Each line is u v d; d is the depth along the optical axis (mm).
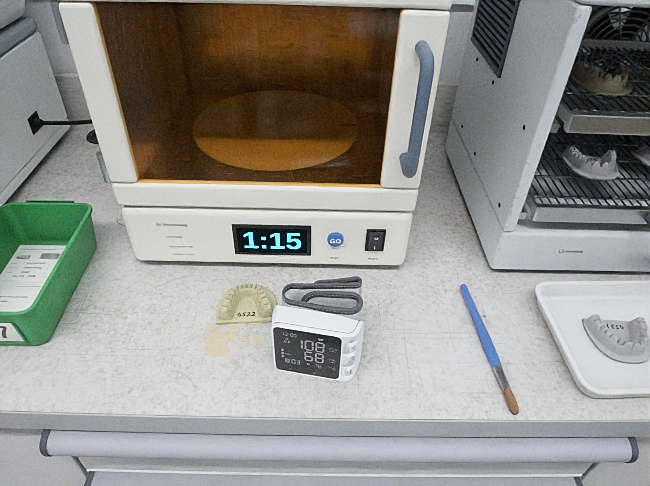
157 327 520
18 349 492
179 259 578
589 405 460
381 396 463
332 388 469
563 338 520
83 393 456
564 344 489
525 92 495
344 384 472
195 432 458
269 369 483
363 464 545
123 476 557
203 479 557
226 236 553
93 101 447
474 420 446
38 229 605
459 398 464
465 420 446
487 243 599
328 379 476
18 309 527
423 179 760
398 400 460
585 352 506
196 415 443
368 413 449
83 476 570
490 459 462
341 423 447
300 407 452
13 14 667
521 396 467
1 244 575
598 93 521
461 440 467
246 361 490
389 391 468
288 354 462
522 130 501
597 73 523
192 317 532
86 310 535
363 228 546
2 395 451
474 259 618
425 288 576
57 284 508
